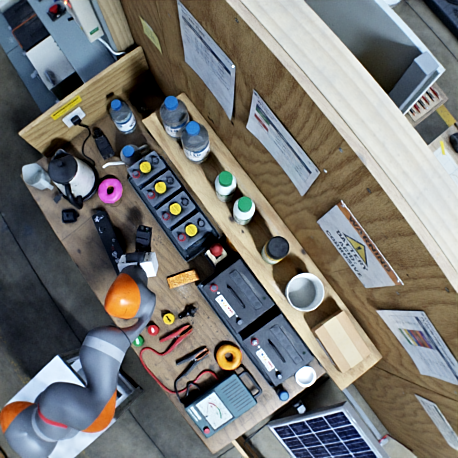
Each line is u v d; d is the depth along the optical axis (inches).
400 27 34.92
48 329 107.66
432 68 33.47
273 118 37.59
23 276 109.75
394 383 60.96
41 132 70.11
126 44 70.65
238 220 57.77
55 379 77.84
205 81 48.80
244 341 66.52
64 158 69.34
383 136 28.50
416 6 120.77
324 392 104.69
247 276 68.01
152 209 76.62
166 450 102.83
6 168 114.21
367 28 39.04
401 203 27.81
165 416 104.20
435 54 118.21
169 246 75.80
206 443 70.63
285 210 55.27
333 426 68.25
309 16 29.91
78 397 52.49
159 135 62.36
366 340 57.76
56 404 51.17
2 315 108.22
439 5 116.61
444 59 117.98
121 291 59.21
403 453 101.65
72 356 84.38
